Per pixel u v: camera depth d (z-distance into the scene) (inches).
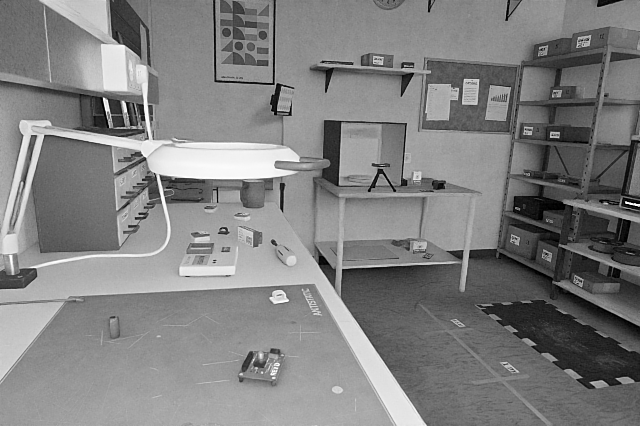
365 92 133.42
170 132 123.34
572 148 140.59
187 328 24.91
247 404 18.45
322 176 134.93
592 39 116.23
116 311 26.72
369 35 129.65
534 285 130.58
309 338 24.27
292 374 20.76
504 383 79.94
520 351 91.67
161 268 34.84
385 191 112.48
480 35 137.52
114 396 18.61
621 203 102.34
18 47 16.81
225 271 33.08
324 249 131.62
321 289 31.64
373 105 134.95
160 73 119.17
